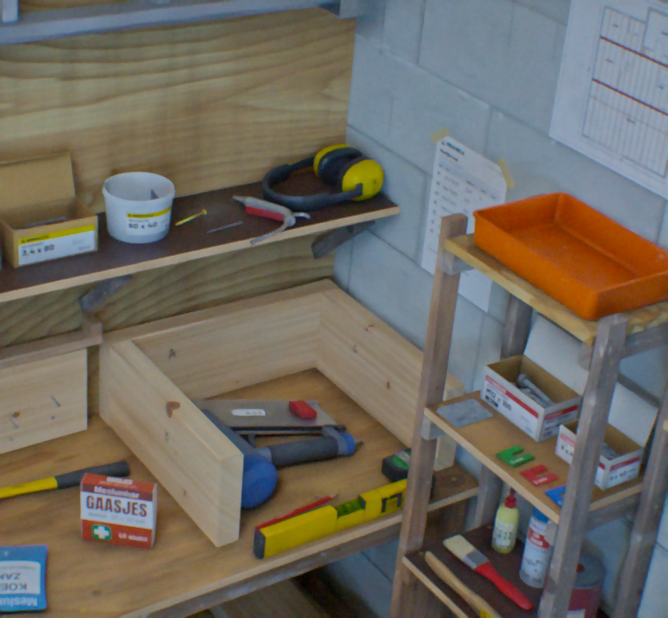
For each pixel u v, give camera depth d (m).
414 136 2.772
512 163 2.541
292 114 2.863
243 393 3.028
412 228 2.843
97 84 2.577
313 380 3.096
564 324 2.152
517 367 2.584
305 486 2.753
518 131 2.509
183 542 2.574
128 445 2.815
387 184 2.883
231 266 2.954
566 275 2.144
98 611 2.396
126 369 2.741
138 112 2.654
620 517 2.377
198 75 2.693
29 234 2.468
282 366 3.082
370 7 2.801
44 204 2.561
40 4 2.443
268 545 2.542
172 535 2.589
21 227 2.555
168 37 2.617
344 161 2.882
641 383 2.385
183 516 2.641
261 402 2.928
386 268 2.952
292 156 2.913
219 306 2.955
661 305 2.209
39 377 2.734
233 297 2.995
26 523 2.586
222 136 2.789
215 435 2.540
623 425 2.390
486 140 2.589
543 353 2.539
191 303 2.938
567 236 2.396
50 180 2.560
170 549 2.554
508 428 2.484
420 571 2.648
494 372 2.512
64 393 2.786
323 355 3.100
